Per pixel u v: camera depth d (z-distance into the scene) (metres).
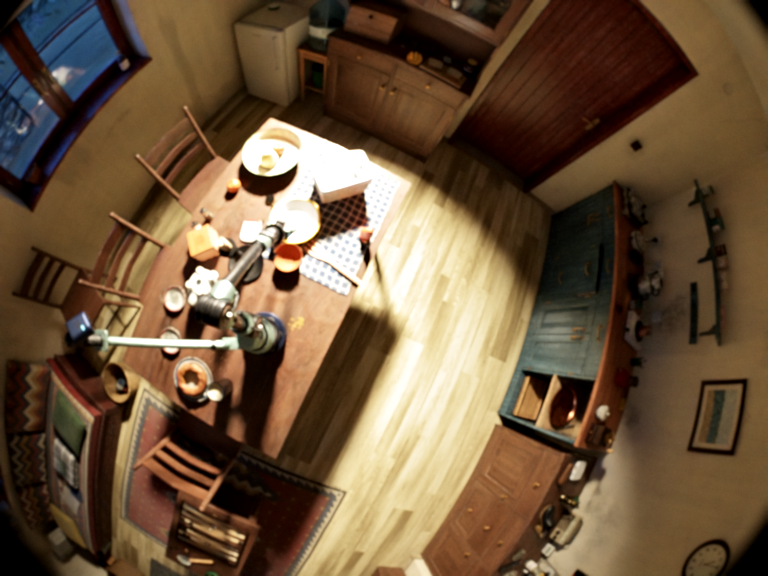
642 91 0.968
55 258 0.736
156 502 1.068
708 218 0.914
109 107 0.781
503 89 1.658
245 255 0.574
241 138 1.858
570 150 1.799
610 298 1.374
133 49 0.742
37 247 0.624
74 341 0.321
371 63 1.408
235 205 1.033
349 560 1.345
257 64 1.534
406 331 1.867
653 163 1.267
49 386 0.713
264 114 1.949
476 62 1.356
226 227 1.007
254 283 0.995
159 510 1.051
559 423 1.487
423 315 1.920
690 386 0.795
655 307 1.309
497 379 1.959
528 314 2.149
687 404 0.760
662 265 1.341
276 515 1.339
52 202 0.661
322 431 1.589
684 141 0.921
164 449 1.241
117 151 1.033
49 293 0.751
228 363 0.906
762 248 0.455
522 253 2.261
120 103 0.845
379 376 1.759
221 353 0.907
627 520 0.654
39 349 0.700
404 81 1.469
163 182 1.060
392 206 1.203
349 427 1.637
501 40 1.030
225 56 1.429
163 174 1.593
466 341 1.959
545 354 1.753
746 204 0.589
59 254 0.829
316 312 1.033
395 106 1.718
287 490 1.418
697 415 0.646
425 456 1.703
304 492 1.443
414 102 1.614
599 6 0.660
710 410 0.575
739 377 0.466
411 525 1.540
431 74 1.342
